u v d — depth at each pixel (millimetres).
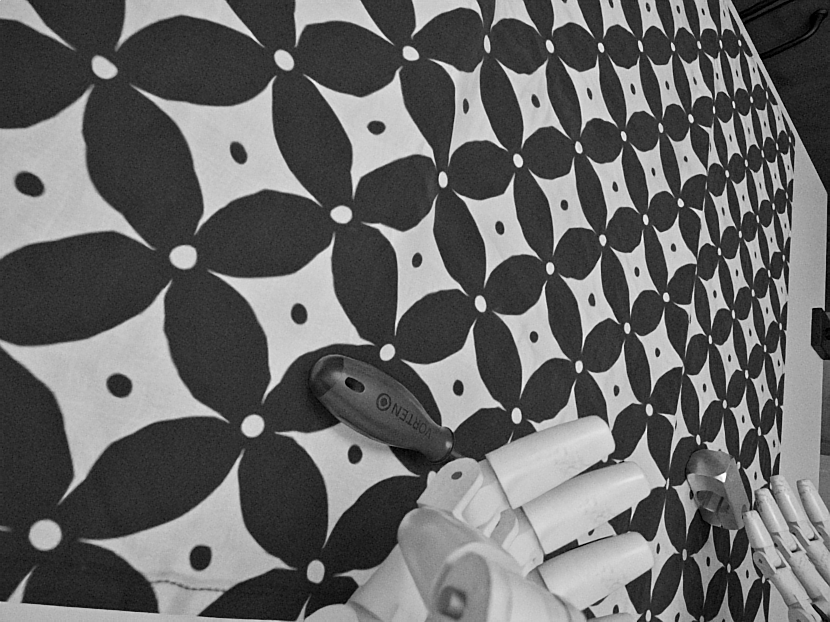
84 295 152
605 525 320
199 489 169
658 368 378
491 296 267
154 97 168
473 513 108
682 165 434
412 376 230
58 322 147
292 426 190
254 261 186
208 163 178
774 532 334
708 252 457
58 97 151
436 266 243
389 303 220
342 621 85
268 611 180
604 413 328
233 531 174
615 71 371
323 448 198
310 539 192
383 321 218
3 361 138
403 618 88
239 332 181
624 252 359
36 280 144
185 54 176
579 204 327
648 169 393
